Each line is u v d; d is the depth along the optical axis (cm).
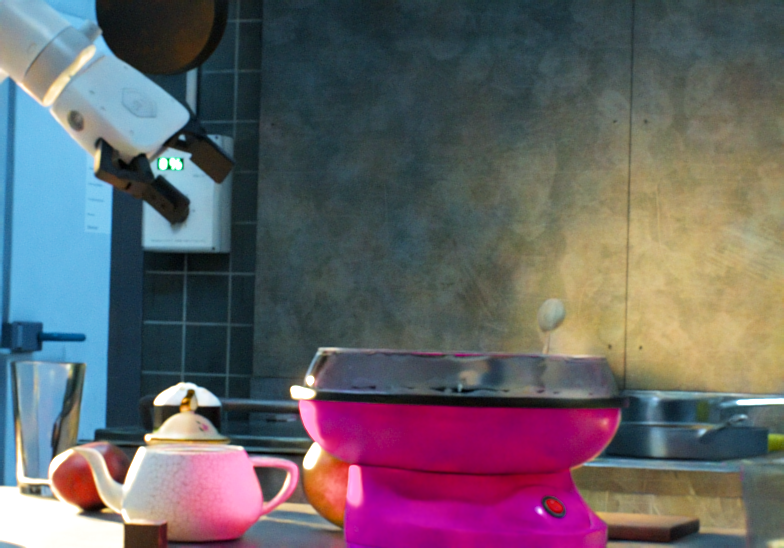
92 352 702.6
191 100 472.3
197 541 213.2
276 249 468.1
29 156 666.5
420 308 456.5
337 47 464.9
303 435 387.8
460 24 455.6
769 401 413.9
